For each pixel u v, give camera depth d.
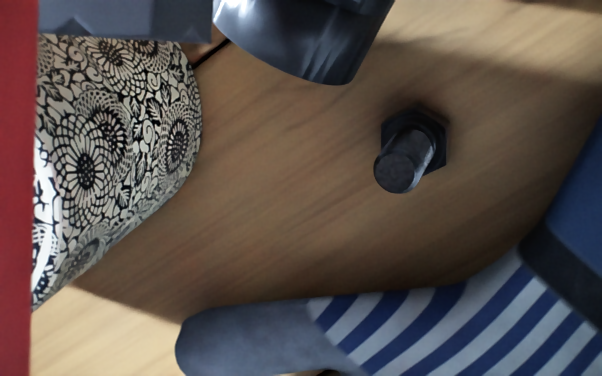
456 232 0.269
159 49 0.263
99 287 0.310
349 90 0.265
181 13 0.097
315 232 0.282
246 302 0.296
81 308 0.314
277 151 0.277
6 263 0.058
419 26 0.254
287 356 0.275
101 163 0.222
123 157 0.231
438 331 0.254
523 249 0.250
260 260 0.290
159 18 0.093
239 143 0.280
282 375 0.300
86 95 0.222
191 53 0.275
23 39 0.058
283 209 0.282
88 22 0.094
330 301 0.273
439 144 0.254
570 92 0.248
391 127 0.257
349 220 0.277
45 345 0.323
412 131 0.248
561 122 0.251
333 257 0.282
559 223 0.242
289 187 0.279
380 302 0.266
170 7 0.095
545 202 0.259
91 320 0.315
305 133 0.273
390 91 0.262
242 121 0.277
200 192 0.288
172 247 0.297
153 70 0.255
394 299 0.265
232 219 0.288
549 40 0.246
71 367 0.323
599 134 0.235
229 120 0.278
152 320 0.308
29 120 0.060
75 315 0.316
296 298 0.290
